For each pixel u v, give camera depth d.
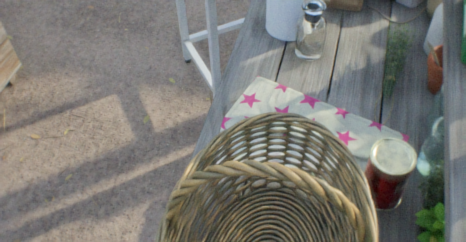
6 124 2.077
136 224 1.758
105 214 1.788
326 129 0.808
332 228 0.819
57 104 2.142
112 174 1.899
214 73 1.888
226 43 2.366
